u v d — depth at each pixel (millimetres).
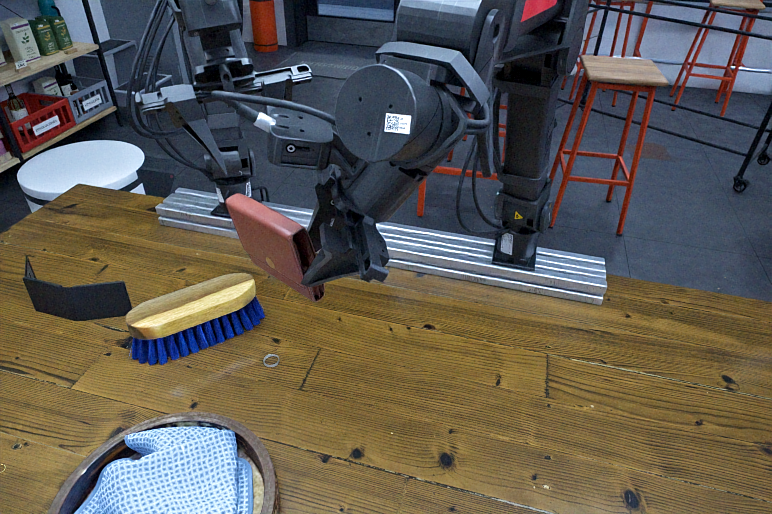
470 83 371
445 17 369
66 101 3044
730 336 806
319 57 4820
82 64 3354
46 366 726
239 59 512
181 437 572
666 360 763
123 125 3518
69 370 721
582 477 613
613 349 778
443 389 711
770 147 3489
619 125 3727
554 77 607
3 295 840
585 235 2595
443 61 366
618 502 590
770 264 2439
